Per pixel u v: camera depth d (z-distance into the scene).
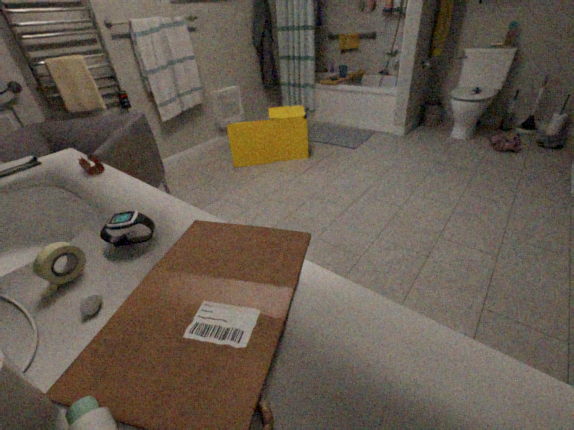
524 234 1.740
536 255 1.593
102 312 0.368
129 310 0.363
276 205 2.178
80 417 0.237
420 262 1.605
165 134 2.762
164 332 0.334
